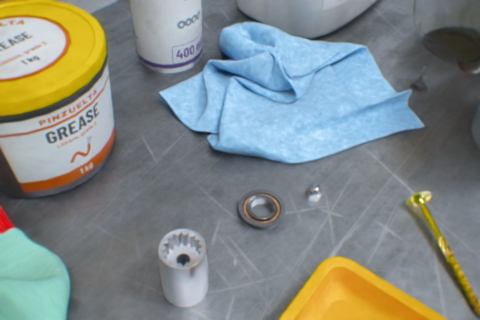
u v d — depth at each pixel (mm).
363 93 465
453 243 359
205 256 294
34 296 283
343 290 324
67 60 327
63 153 344
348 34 542
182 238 305
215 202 375
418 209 379
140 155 405
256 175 396
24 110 302
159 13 432
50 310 282
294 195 383
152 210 368
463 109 463
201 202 375
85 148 358
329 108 425
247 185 388
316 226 364
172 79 475
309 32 520
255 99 448
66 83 310
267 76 441
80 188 379
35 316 280
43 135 324
